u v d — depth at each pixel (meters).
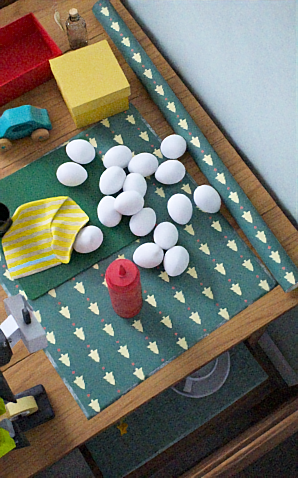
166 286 1.186
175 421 1.364
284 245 1.215
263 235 1.179
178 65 1.383
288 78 1.012
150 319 1.164
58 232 1.207
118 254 1.210
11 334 0.854
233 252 1.210
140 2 1.389
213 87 1.281
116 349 1.144
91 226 1.189
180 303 1.174
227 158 1.284
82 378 1.125
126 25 1.369
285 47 0.973
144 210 1.198
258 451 0.923
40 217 1.229
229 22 1.087
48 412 1.078
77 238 1.180
